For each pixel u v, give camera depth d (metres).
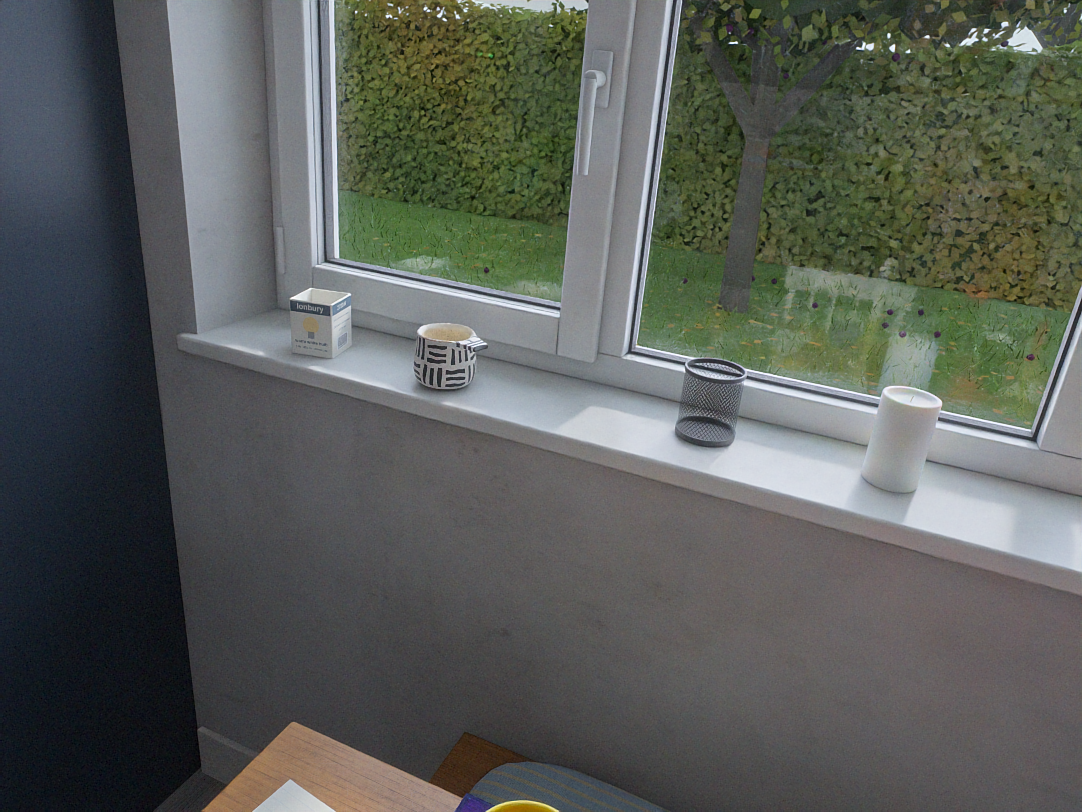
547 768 1.210
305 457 1.296
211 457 1.389
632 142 1.102
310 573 1.383
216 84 1.225
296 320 1.238
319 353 1.251
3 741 1.261
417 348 1.158
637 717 1.192
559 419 1.110
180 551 1.512
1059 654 0.911
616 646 1.164
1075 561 0.874
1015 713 0.954
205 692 1.631
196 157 1.221
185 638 1.587
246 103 1.287
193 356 1.325
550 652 1.220
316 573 1.377
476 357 1.310
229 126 1.266
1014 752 0.971
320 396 1.239
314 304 1.222
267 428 1.309
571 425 1.094
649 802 1.176
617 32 1.041
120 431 1.331
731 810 1.177
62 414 1.225
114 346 1.283
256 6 1.261
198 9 1.165
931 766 1.022
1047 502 0.998
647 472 1.027
